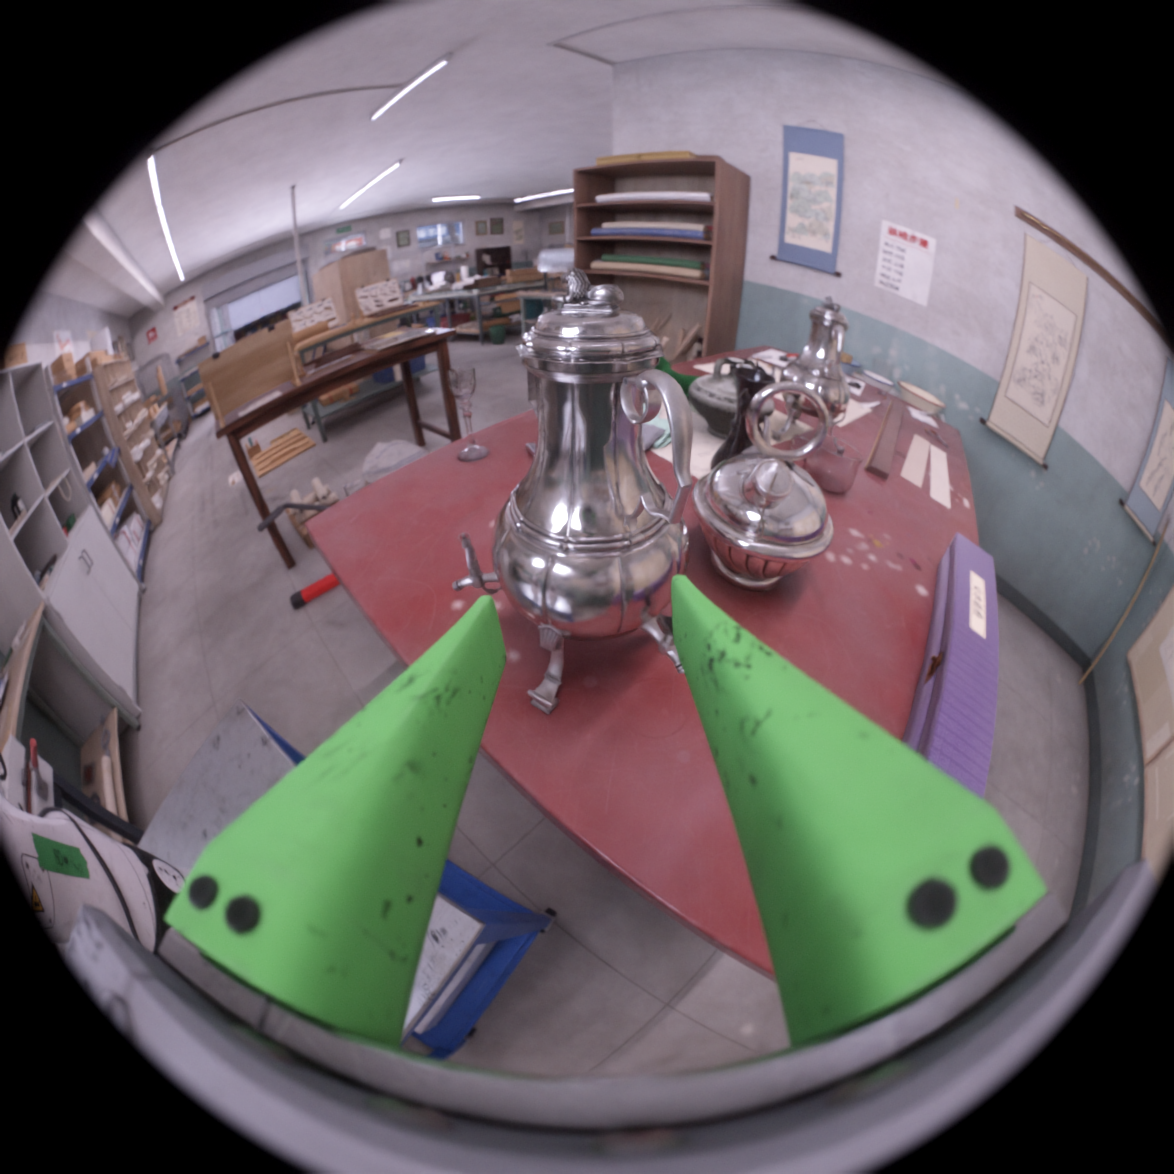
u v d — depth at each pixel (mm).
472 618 82
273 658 1357
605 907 863
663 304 2206
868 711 374
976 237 661
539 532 282
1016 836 748
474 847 966
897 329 1369
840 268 1364
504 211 7069
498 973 586
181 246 1535
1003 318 851
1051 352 696
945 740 266
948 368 1279
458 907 272
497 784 1097
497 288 4288
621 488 268
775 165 1113
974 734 264
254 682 1273
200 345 3992
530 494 286
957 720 277
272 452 2702
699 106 991
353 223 4906
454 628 78
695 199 1329
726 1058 519
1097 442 699
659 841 303
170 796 276
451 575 513
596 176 1605
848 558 543
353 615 1519
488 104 1436
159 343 3277
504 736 369
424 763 50
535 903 868
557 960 760
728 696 53
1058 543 1163
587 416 231
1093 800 624
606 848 300
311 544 1807
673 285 2067
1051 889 504
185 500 2427
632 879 283
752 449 481
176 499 2483
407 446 2108
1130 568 710
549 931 815
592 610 288
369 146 1695
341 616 1515
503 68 853
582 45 622
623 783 339
